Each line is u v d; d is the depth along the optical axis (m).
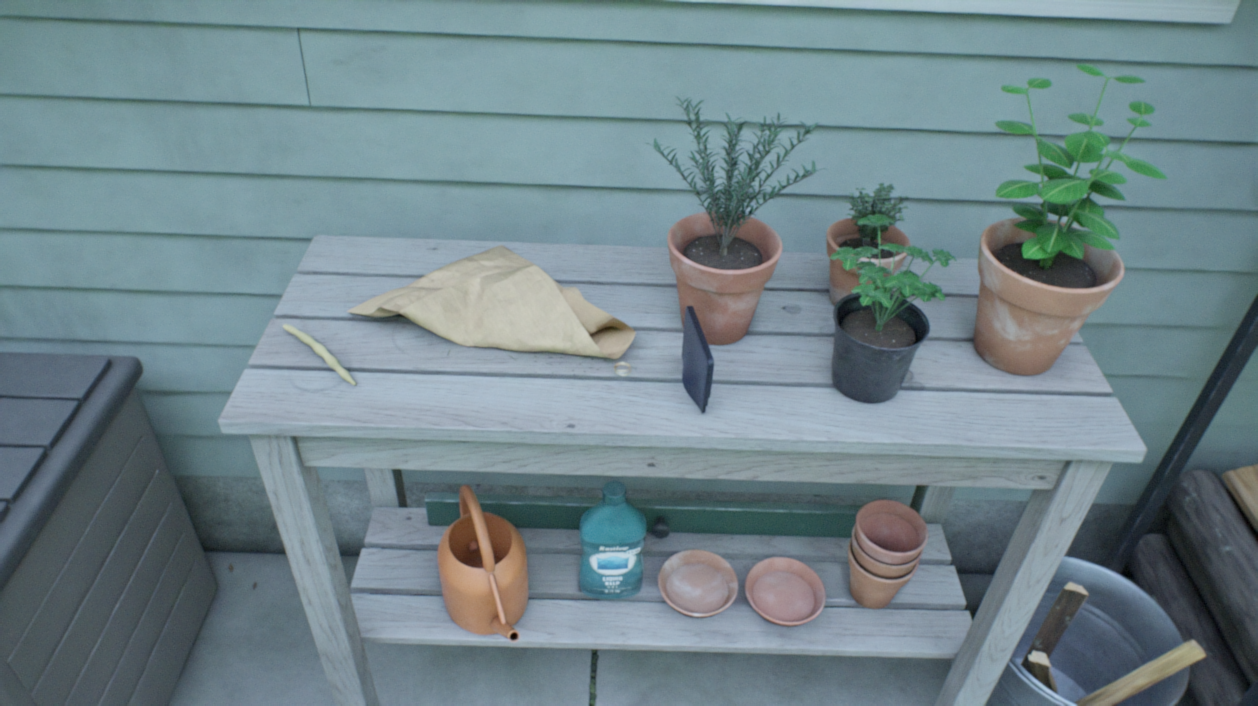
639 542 1.291
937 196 1.258
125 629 1.346
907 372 1.054
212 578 1.643
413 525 1.460
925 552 1.458
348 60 1.147
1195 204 1.263
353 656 1.256
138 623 1.387
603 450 1.006
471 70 1.153
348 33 1.128
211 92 1.170
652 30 1.116
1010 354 1.038
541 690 1.551
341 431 0.960
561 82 1.162
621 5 1.100
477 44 1.135
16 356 1.316
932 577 1.420
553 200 1.273
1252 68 1.150
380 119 1.199
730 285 0.995
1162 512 1.674
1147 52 1.130
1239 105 1.176
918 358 1.074
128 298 1.386
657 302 1.140
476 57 1.144
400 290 1.092
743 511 1.433
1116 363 1.448
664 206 1.278
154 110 1.193
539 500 1.429
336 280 1.150
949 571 1.430
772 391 1.019
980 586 1.752
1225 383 1.348
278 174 1.253
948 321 1.133
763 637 1.326
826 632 1.337
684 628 1.333
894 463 1.017
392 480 1.452
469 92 1.169
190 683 1.536
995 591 1.190
